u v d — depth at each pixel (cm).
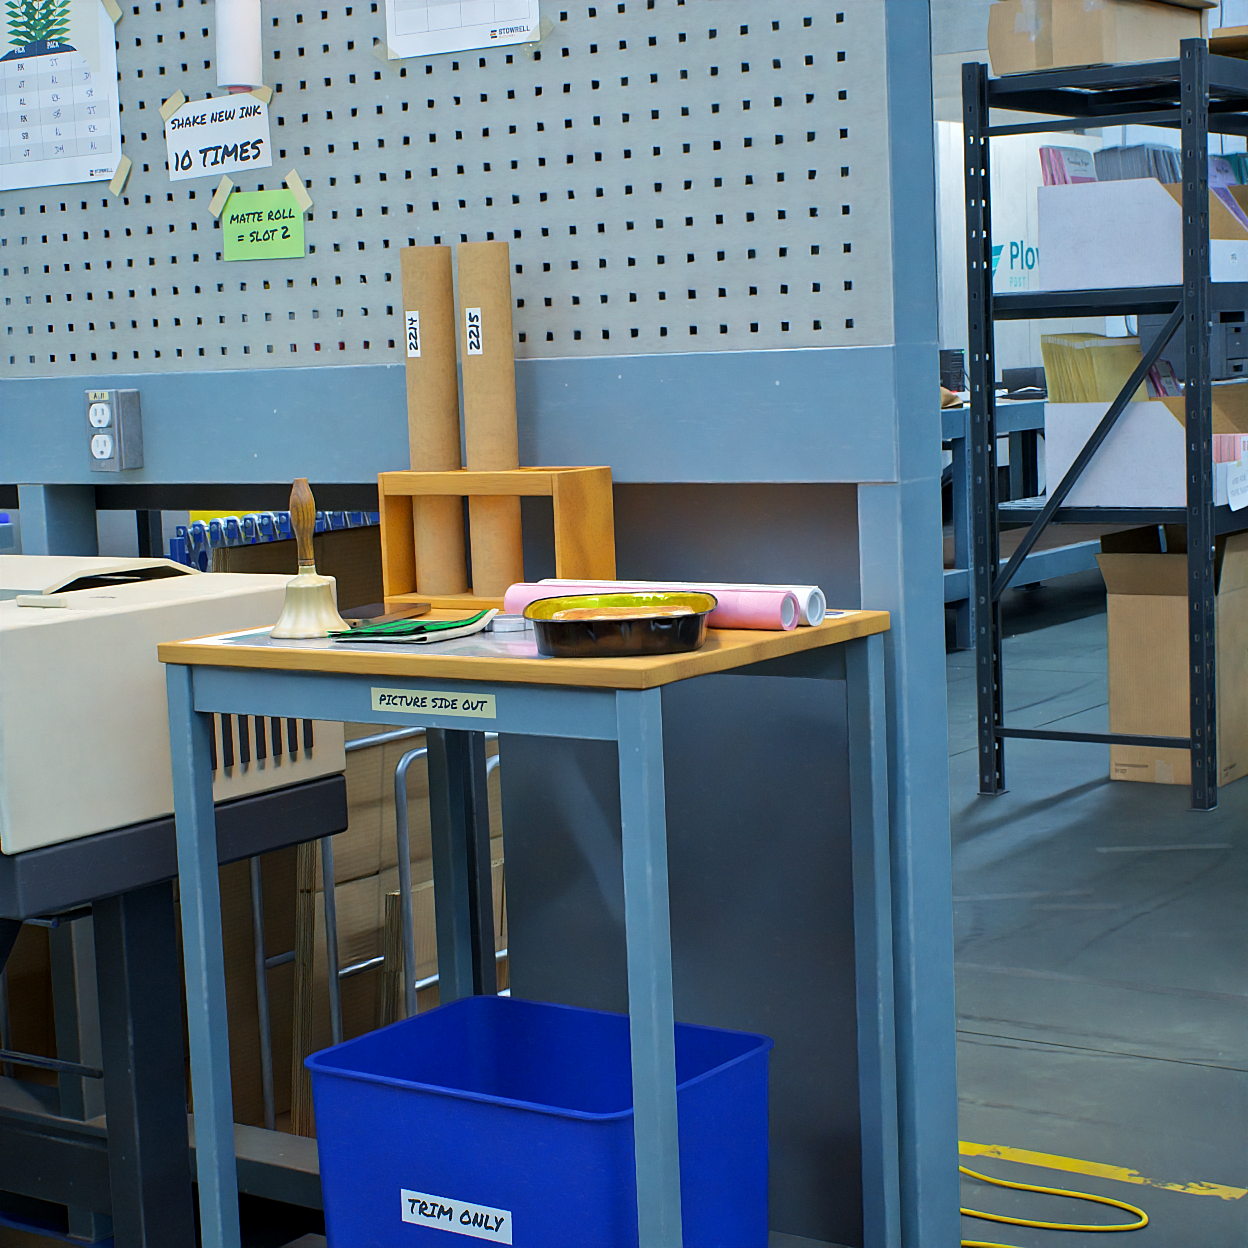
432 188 282.7
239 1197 354.1
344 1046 262.8
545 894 298.1
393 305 288.0
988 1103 382.7
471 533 274.3
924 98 254.7
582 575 267.5
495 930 337.2
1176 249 596.8
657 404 268.4
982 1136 367.3
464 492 270.8
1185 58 582.0
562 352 275.0
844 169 263.0
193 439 308.8
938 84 1854.6
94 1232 337.9
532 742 296.5
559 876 296.5
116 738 259.7
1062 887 527.1
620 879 291.4
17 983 375.4
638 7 263.9
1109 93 663.7
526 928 300.4
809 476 258.5
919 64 253.6
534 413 278.0
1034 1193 342.3
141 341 312.1
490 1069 280.7
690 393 265.8
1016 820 600.4
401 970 321.7
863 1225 260.9
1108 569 635.9
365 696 239.0
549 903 297.9
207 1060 256.4
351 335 292.2
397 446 290.0
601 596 246.8
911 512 255.3
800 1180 281.7
